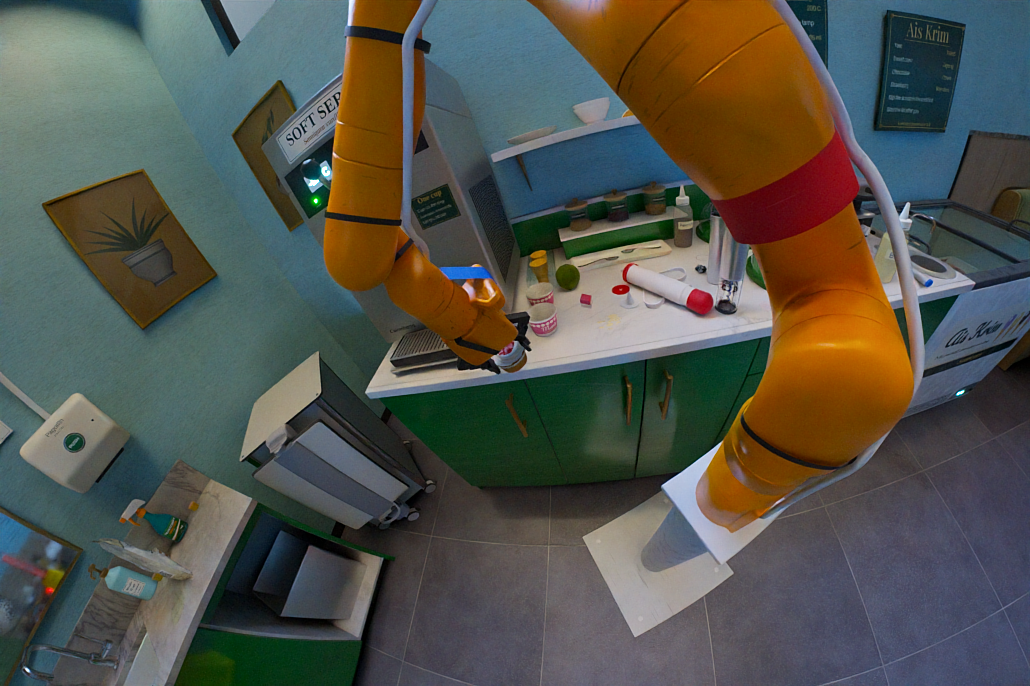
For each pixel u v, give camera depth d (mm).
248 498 599
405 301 293
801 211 89
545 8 105
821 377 97
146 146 532
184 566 442
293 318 1313
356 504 952
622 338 549
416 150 449
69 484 261
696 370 548
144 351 599
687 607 625
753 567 617
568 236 873
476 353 432
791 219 95
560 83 644
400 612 897
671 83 81
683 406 641
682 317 528
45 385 276
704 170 109
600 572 835
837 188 74
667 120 98
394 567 1076
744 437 173
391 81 129
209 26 416
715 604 592
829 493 631
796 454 132
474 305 357
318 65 606
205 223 841
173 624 298
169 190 664
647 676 507
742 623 507
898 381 65
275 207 981
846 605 362
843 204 76
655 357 513
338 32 533
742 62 58
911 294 63
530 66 617
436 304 313
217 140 753
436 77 468
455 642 763
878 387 73
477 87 677
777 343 133
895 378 66
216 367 877
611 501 1035
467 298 351
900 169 440
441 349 648
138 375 569
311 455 782
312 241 1124
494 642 737
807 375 105
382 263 230
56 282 311
